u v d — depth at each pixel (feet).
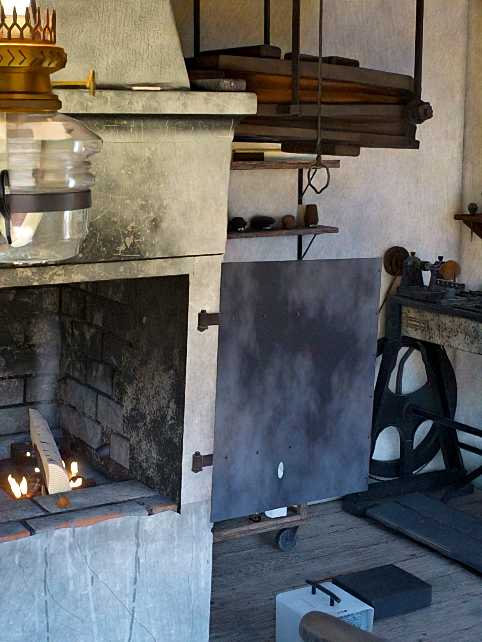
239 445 10.167
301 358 10.485
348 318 10.789
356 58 16.999
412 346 17.947
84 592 9.637
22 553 9.295
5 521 9.592
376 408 17.375
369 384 11.102
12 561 9.254
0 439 12.020
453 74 17.983
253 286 9.998
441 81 17.883
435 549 15.641
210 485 10.123
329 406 10.803
